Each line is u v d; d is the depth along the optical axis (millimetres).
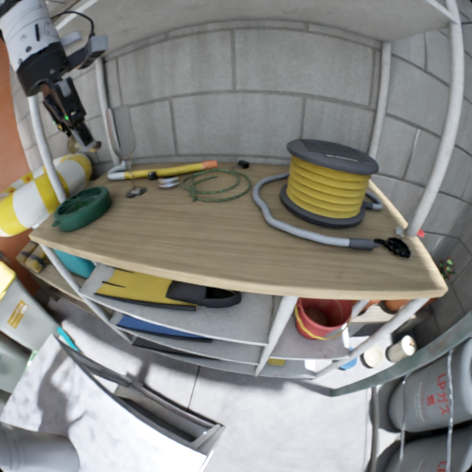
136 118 526
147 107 499
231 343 588
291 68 374
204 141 557
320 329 405
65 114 137
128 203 396
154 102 489
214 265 252
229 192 415
